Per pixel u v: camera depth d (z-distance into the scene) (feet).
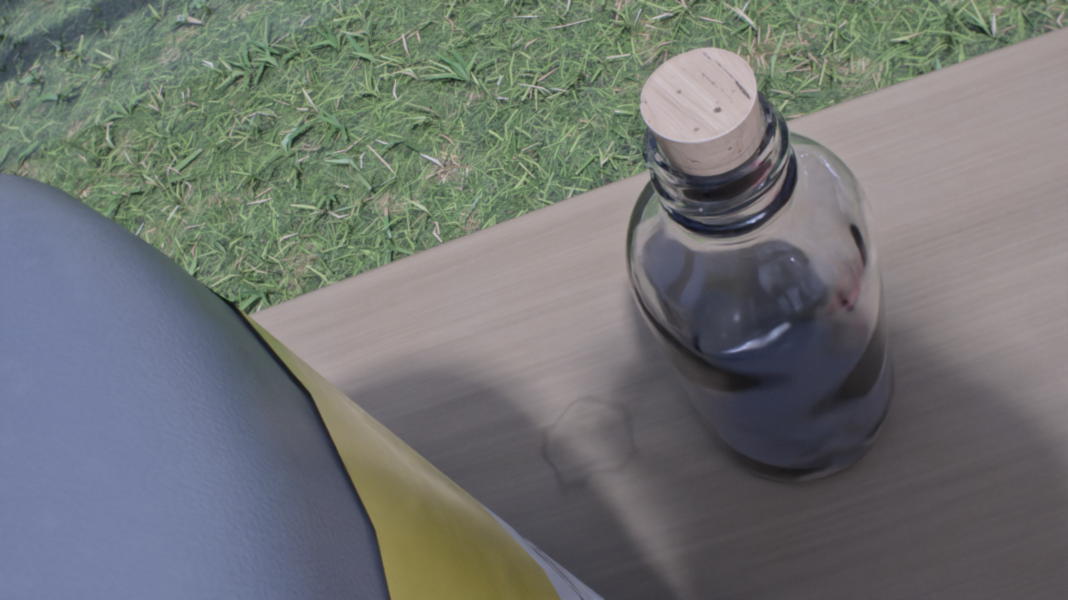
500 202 3.442
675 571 0.688
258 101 4.119
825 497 0.674
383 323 0.868
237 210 3.874
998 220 0.715
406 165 3.667
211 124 4.162
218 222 3.882
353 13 4.158
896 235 0.740
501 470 0.768
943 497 0.645
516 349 0.811
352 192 3.701
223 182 3.974
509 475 0.764
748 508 0.690
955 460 0.653
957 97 0.772
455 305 0.850
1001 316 0.684
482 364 0.816
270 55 4.227
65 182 4.360
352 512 0.168
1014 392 0.658
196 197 3.992
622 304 0.796
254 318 0.922
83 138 4.456
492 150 3.557
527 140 3.522
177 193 3.997
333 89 3.988
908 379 0.689
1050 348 0.661
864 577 0.641
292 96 4.056
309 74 4.080
